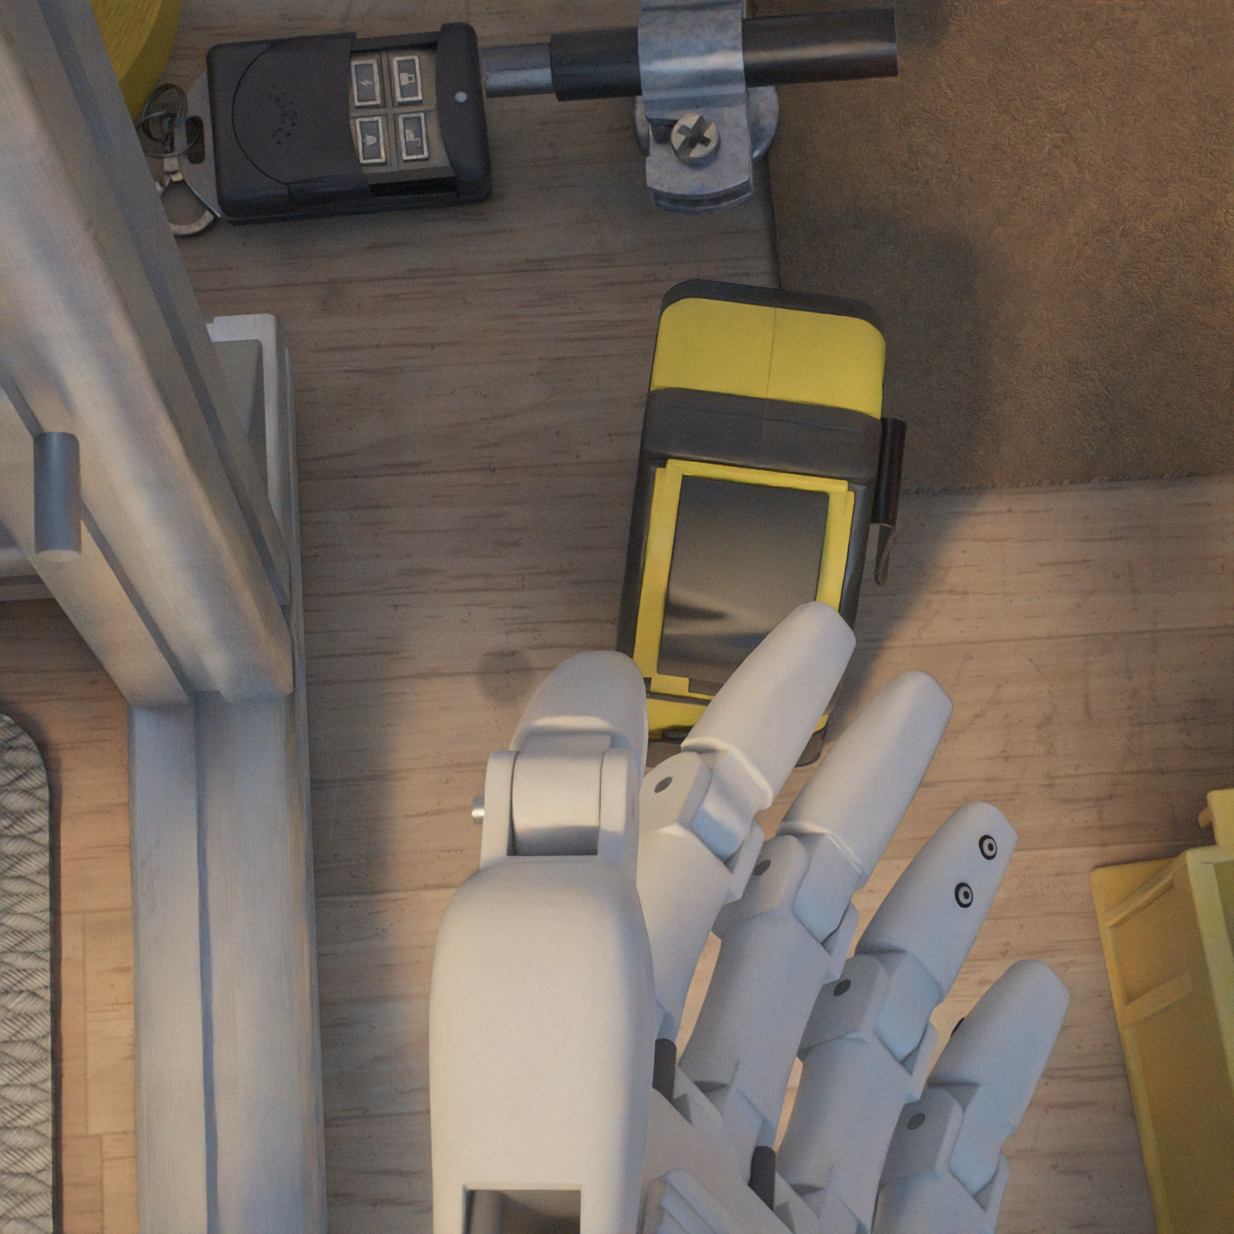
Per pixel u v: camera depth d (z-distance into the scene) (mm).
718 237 541
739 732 346
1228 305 535
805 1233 312
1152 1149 488
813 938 345
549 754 265
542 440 529
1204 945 429
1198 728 515
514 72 520
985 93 547
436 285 538
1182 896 437
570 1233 246
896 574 523
